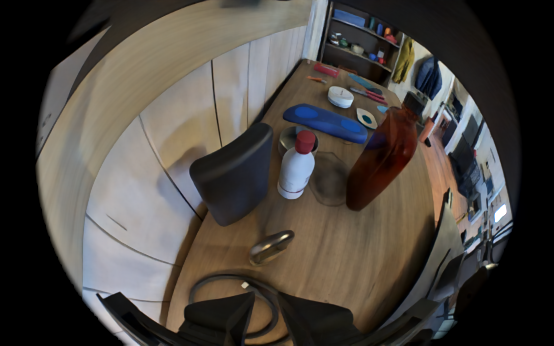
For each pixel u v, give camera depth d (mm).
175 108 147
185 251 225
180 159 182
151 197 137
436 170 1627
